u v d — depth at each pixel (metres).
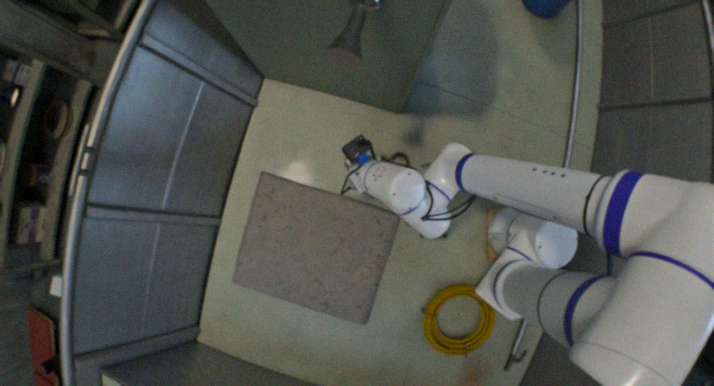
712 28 0.575
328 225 1.031
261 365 1.016
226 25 0.676
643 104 0.852
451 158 0.707
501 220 0.965
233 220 1.033
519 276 0.608
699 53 0.640
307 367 1.017
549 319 0.395
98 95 1.740
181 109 0.780
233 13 0.606
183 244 0.908
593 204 0.349
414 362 1.019
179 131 0.796
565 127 1.047
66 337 0.535
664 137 0.766
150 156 0.728
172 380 0.750
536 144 1.044
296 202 1.032
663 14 0.773
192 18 0.711
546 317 0.407
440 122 1.045
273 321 1.022
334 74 0.845
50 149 1.607
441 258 1.031
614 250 0.318
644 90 0.859
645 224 0.264
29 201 1.508
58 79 1.632
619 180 0.315
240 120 1.011
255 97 1.045
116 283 0.691
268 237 1.029
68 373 0.530
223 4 0.571
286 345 1.020
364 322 1.013
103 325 0.656
